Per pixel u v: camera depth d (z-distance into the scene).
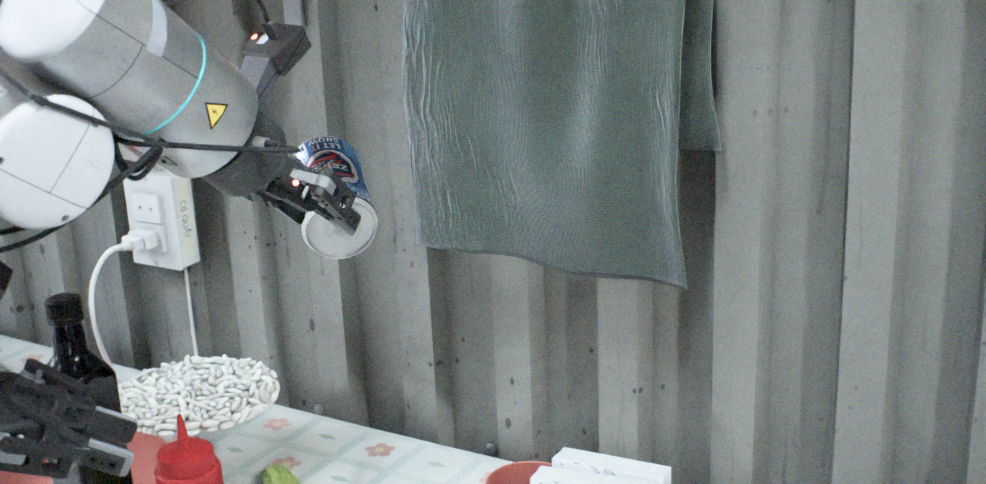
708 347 1.199
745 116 1.088
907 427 1.114
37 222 0.828
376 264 1.390
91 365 1.081
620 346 1.226
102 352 1.430
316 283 1.416
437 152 1.144
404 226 1.325
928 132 1.029
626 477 0.962
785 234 1.124
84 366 1.076
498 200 1.134
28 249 1.723
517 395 1.311
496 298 1.289
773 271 1.140
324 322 1.428
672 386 1.233
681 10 0.981
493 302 1.292
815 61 1.063
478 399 1.369
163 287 1.592
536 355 1.294
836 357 1.132
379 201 1.361
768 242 1.125
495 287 1.285
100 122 0.825
